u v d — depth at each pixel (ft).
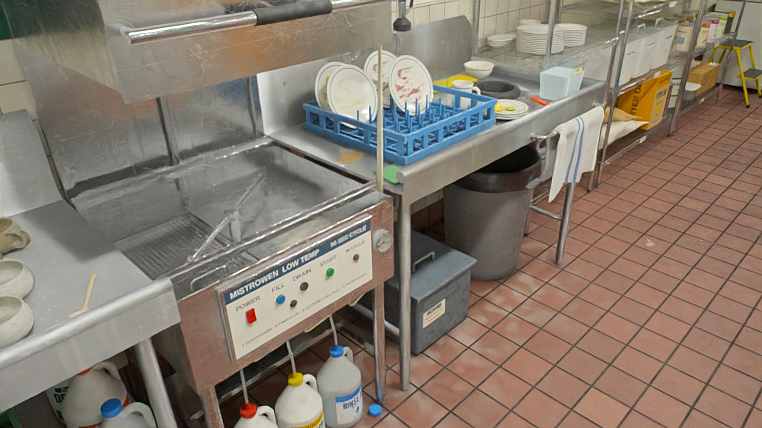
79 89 4.929
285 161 6.323
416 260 7.375
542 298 8.218
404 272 5.819
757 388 6.622
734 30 16.641
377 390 6.368
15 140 4.747
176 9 3.169
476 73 8.326
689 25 13.080
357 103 6.528
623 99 12.875
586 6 10.638
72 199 5.025
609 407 6.411
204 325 4.091
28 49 4.504
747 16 16.286
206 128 5.954
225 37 3.441
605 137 10.889
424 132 5.673
